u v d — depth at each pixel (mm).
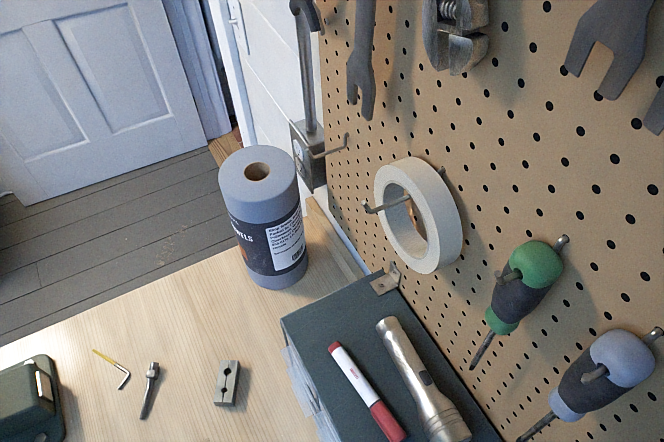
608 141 266
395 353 582
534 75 296
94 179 2312
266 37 848
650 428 328
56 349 862
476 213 417
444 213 420
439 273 533
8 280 2025
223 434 770
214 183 2321
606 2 220
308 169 778
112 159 2276
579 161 291
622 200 274
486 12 291
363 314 643
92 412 796
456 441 506
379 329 606
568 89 277
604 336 297
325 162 785
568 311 357
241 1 900
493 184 378
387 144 522
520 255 330
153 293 925
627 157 260
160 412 793
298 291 921
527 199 348
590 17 230
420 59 400
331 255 967
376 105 508
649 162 249
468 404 571
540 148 316
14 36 1732
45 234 2163
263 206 723
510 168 352
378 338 622
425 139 445
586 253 316
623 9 214
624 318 309
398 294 659
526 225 361
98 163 2258
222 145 2471
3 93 1850
